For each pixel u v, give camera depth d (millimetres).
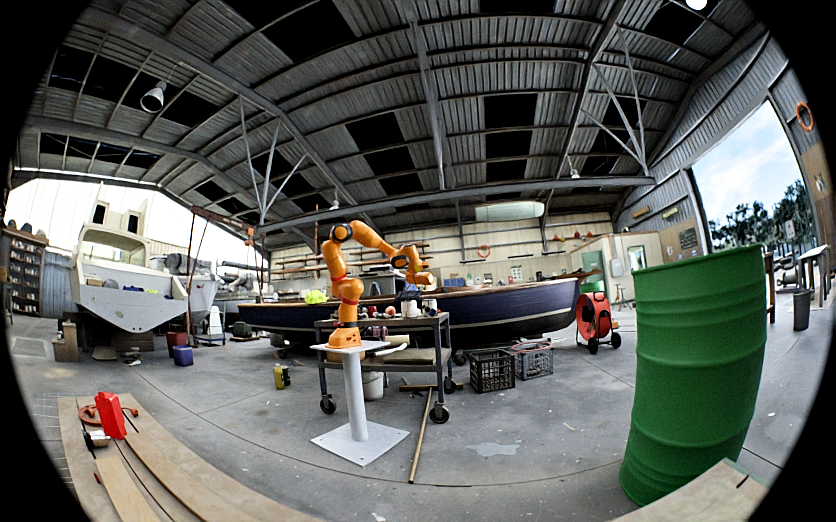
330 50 3936
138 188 5968
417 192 9952
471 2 2987
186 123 4566
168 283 3044
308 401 1904
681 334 449
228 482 413
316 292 3391
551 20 3178
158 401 1176
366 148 7547
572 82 4878
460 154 7934
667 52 2759
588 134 6575
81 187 3127
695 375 375
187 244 8937
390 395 2116
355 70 4802
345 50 4096
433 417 1514
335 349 1247
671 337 483
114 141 3217
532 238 11535
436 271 12086
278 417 1507
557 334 4167
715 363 323
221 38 2560
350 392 1310
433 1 2978
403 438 1315
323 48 3859
